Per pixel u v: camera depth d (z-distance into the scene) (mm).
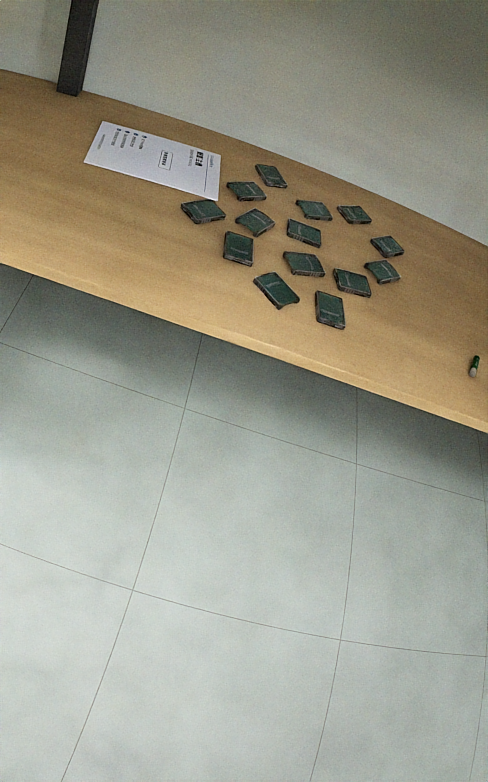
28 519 711
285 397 907
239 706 544
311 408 897
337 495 779
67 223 788
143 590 656
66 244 757
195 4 961
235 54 994
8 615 614
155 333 973
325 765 474
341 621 629
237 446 829
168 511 741
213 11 957
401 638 604
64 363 902
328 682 563
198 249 789
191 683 567
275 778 467
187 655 595
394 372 671
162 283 729
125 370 908
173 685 565
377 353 692
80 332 952
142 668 580
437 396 649
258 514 748
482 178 930
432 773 434
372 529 737
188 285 733
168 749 503
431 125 919
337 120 996
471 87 838
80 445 801
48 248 746
